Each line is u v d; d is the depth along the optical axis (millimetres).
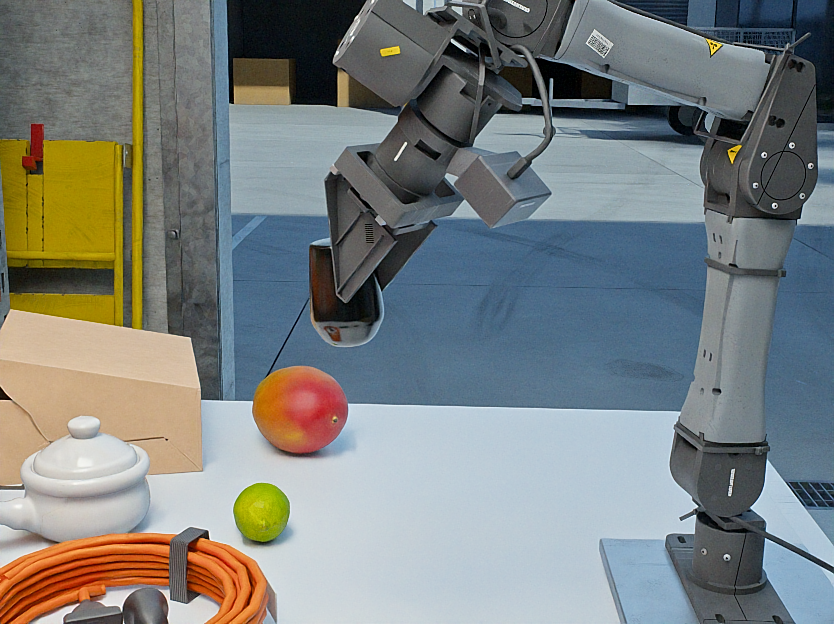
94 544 1018
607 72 878
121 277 2378
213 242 2456
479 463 1368
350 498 1256
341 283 931
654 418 1546
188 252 2462
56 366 1260
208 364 2519
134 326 2426
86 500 1104
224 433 1458
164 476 1311
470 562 1106
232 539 1148
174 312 2557
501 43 863
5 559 1095
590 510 1235
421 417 1534
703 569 1009
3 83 2454
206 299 2485
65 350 1331
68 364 1278
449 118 858
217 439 1436
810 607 996
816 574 1059
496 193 841
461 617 999
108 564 1021
